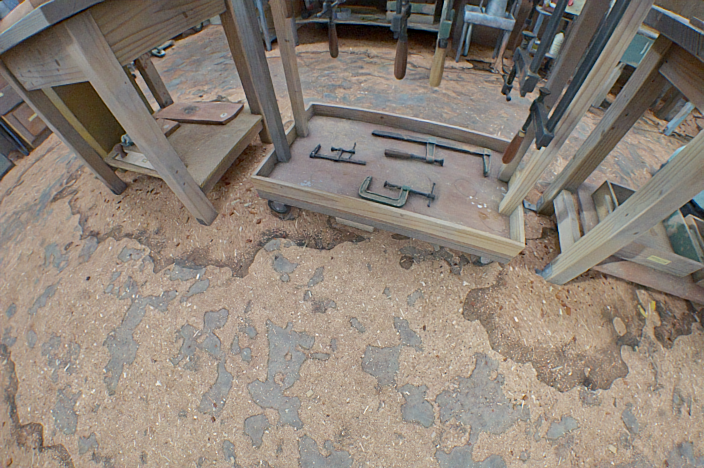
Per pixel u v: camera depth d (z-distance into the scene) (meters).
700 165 0.299
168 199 1.122
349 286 0.862
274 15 0.633
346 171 0.904
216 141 1.037
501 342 0.723
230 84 1.787
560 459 0.521
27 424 0.590
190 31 3.119
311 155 0.940
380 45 2.034
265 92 0.699
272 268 0.914
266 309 0.832
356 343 0.760
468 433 0.598
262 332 0.791
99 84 0.472
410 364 0.716
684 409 0.505
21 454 0.525
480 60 1.860
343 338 0.771
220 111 1.140
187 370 0.727
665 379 0.571
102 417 0.633
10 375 0.681
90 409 0.644
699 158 0.300
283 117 1.444
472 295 0.816
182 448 0.601
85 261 0.975
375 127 1.043
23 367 0.704
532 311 0.755
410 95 1.520
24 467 0.499
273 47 2.159
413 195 0.829
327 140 1.009
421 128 0.993
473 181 0.853
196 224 1.027
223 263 0.935
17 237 1.101
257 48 0.589
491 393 0.648
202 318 0.821
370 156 0.942
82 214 1.146
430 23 1.737
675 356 0.602
